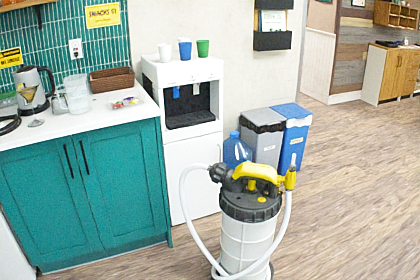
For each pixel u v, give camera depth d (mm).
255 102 2285
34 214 1270
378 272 1514
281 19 2022
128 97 1378
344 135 3065
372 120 3433
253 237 1237
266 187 1223
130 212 1519
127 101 1382
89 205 1382
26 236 1287
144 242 1733
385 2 3264
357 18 3419
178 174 1747
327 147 2837
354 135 3067
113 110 1288
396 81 3822
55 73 1555
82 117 1229
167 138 1608
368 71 3837
